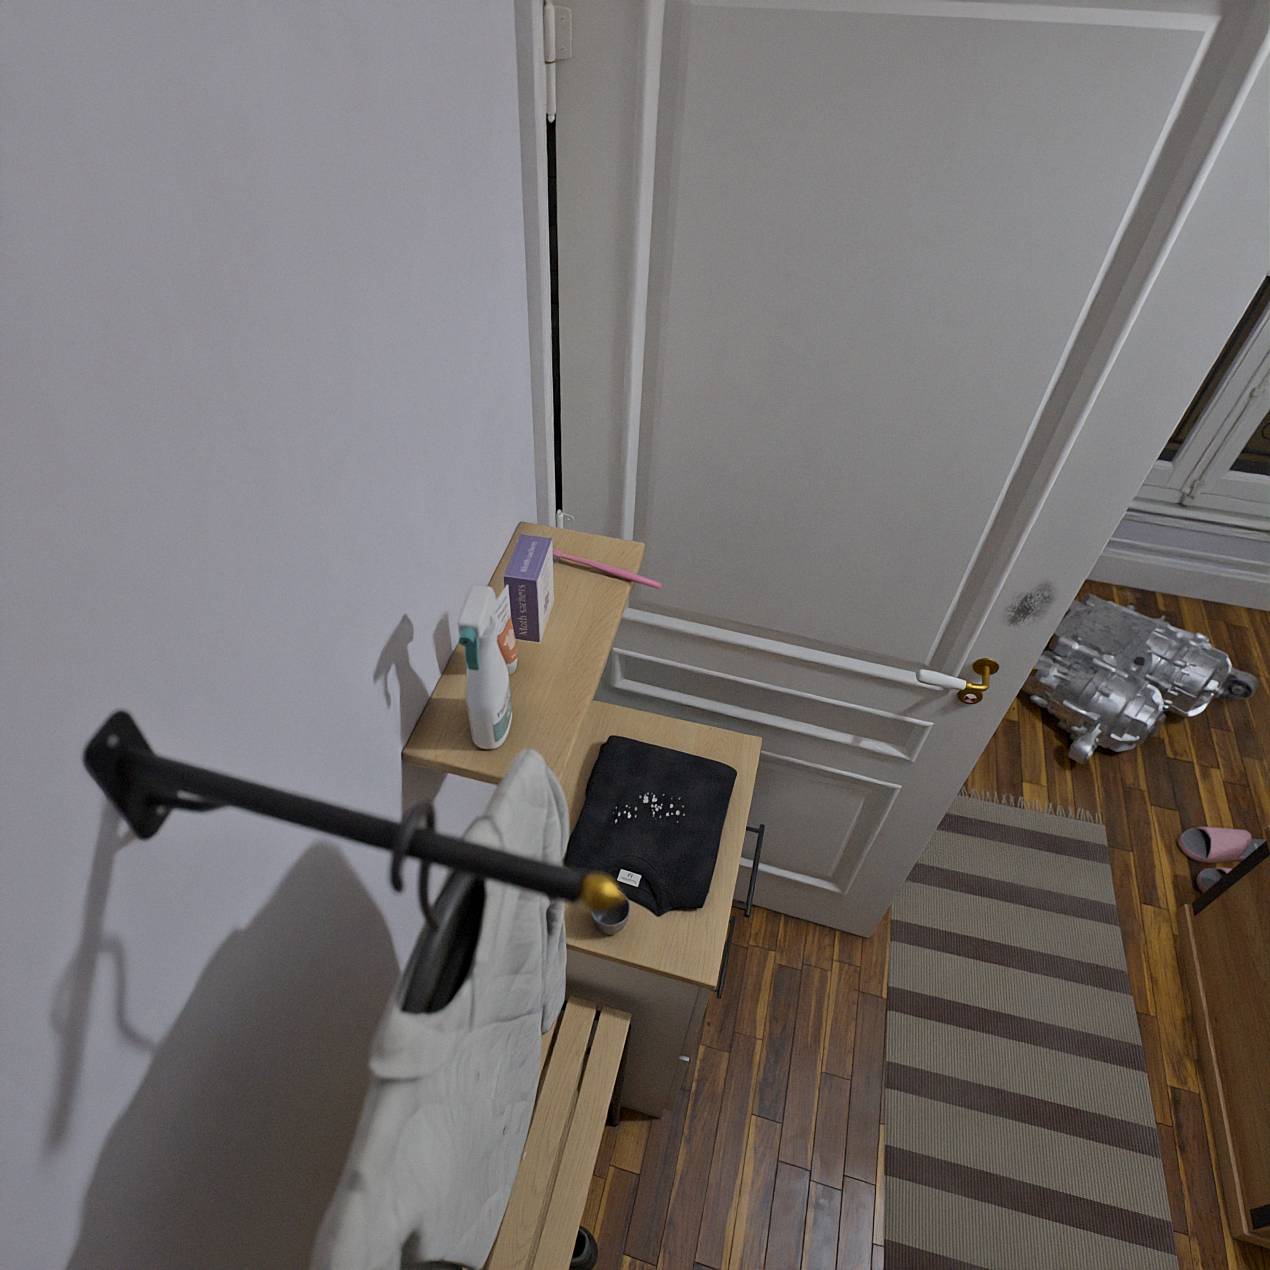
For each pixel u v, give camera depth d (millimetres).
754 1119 1985
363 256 720
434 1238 695
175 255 510
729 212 1091
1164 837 2431
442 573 1060
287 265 620
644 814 1515
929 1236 1814
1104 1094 1986
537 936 893
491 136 921
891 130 967
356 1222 531
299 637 753
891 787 1782
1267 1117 1779
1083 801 2520
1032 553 1288
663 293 1203
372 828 508
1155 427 1097
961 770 1680
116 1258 670
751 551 1474
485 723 1004
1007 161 951
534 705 1090
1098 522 1217
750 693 1742
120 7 434
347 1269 525
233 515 623
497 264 1018
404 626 978
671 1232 1841
